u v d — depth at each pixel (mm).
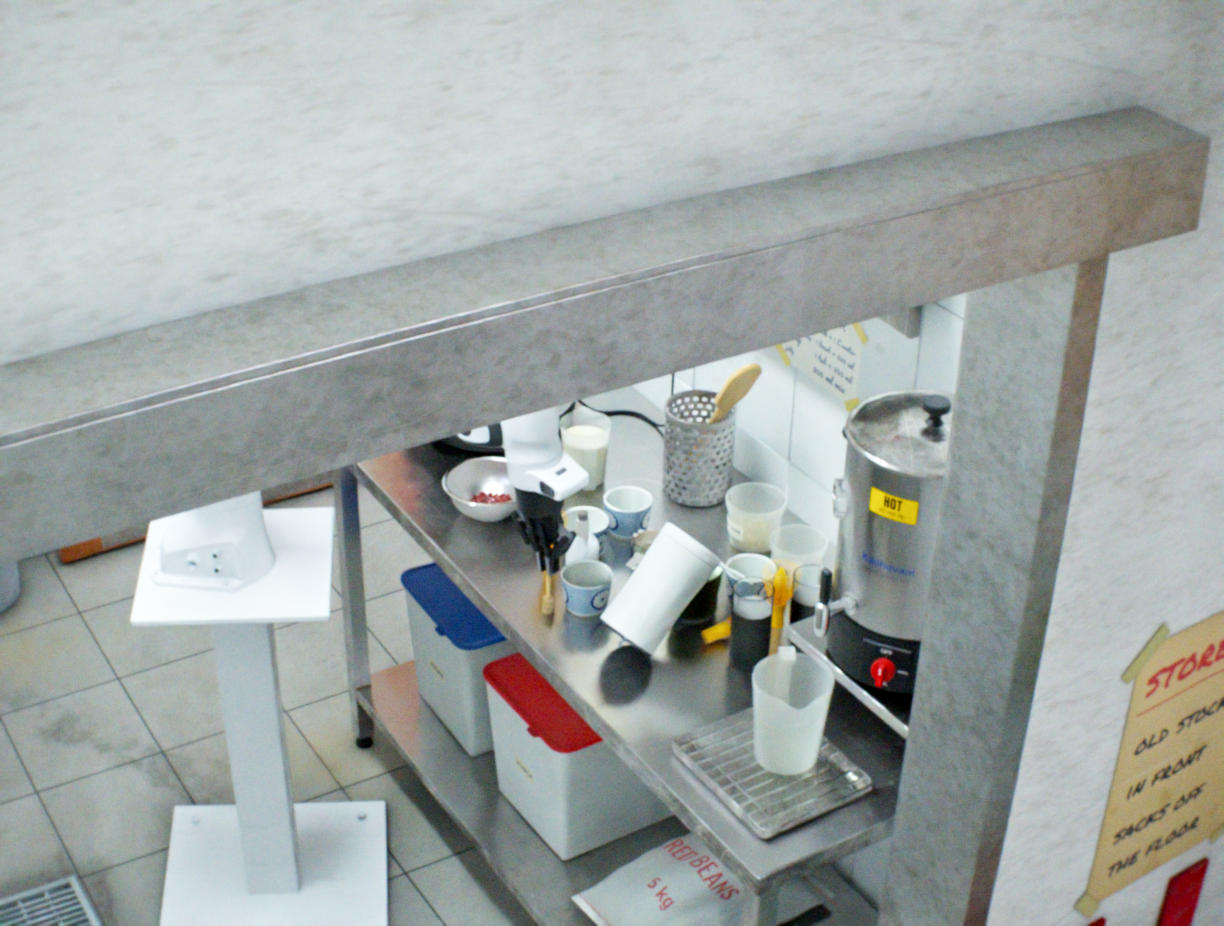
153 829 3674
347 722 4002
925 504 2411
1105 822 1530
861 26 978
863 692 2603
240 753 3316
